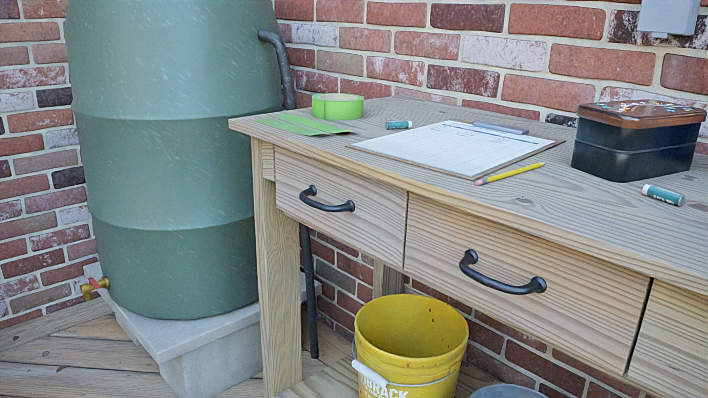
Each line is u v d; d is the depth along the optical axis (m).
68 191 1.748
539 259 0.590
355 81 1.428
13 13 1.489
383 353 0.985
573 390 1.137
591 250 0.510
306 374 1.560
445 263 0.699
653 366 0.517
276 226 1.053
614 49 0.915
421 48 1.234
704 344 0.475
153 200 1.245
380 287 1.372
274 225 1.049
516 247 0.610
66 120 1.681
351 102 0.989
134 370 1.550
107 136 1.206
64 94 1.654
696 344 0.481
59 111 1.658
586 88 0.968
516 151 0.793
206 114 1.203
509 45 1.063
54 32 1.581
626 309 0.526
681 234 0.520
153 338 1.316
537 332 0.614
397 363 0.984
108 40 1.119
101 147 1.226
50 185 1.705
